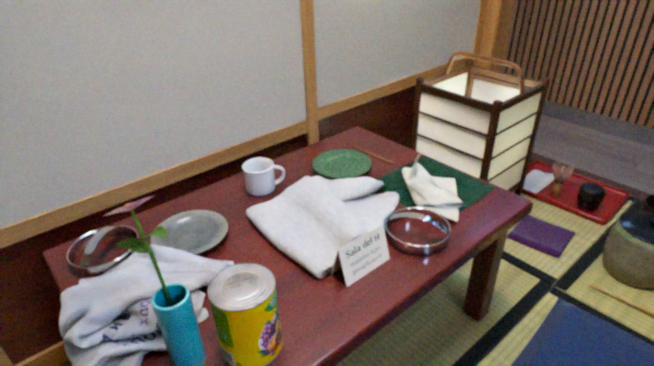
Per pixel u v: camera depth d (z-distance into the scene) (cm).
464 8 137.1
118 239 74.0
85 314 55.9
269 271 52.0
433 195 77.9
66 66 69.0
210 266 64.5
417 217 70.4
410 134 145.2
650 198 121.6
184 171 89.7
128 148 80.6
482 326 94.2
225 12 82.6
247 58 89.5
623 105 250.1
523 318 95.8
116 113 76.8
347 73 114.8
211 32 82.4
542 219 125.7
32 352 84.2
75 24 67.6
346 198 77.8
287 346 55.0
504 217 76.7
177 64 80.5
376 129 132.5
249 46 88.7
